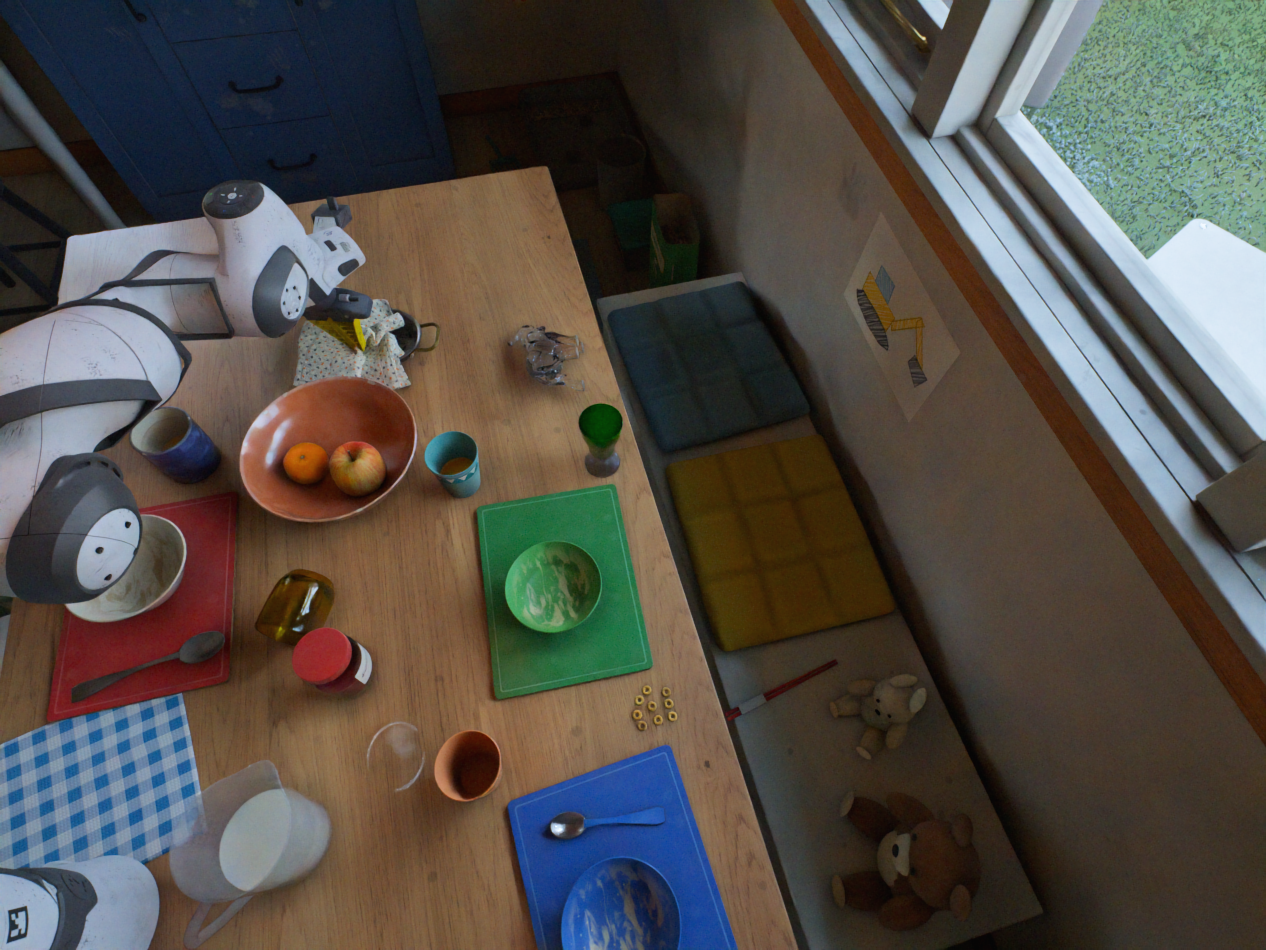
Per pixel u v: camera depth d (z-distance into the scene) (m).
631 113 2.621
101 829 0.859
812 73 1.318
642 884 0.823
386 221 1.378
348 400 1.123
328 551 1.041
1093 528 0.898
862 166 1.223
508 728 0.928
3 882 0.666
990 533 1.104
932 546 1.277
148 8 1.846
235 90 2.030
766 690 1.265
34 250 2.312
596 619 0.996
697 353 1.584
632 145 2.376
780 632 1.289
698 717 0.942
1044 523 0.982
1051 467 0.945
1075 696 1.002
